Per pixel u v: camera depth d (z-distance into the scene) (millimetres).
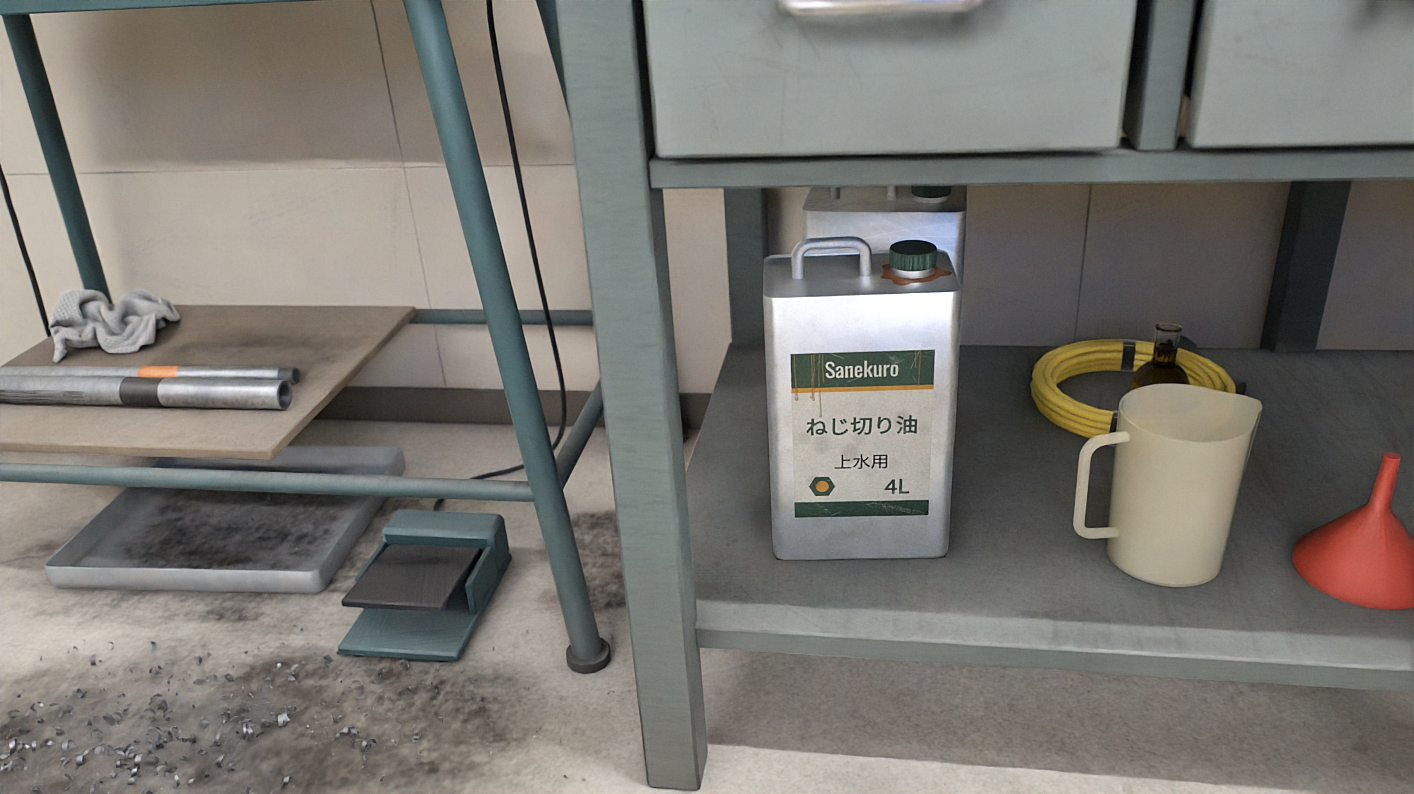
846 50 663
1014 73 653
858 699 1095
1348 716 1034
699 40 675
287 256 1598
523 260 1538
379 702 1136
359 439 1653
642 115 719
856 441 964
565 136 1443
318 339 1428
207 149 1539
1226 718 1041
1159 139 674
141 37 1477
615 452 842
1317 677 873
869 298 901
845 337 919
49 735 1123
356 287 1603
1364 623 905
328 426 1698
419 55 951
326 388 1294
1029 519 1068
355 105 1472
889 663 1139
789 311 911
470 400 1653
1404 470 1103
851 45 661
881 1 610
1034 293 1436
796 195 1428
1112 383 1309
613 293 779
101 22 1477
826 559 1028
